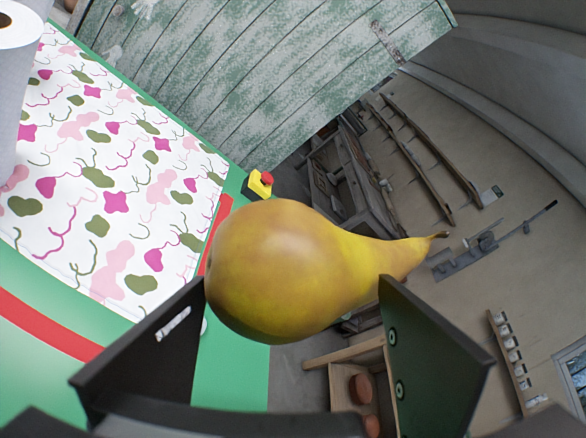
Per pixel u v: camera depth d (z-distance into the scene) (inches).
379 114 146.35
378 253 4.77
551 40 29.61
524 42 36.37
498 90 75.98
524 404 33.59
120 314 12.37
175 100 29.02
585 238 43.79
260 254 3.25
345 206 134.78
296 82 28.06
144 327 2.35
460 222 80.70
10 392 5.77
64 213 12.39
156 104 24.84
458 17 60.97
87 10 20.18
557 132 53.48
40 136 12.71
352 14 22.60
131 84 23.11
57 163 13.21
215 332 16.64
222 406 13.59
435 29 22.67
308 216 3.83
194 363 3.53
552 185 58.18
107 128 18.06
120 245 14.61
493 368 48.61
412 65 153.79
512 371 40.07
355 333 82.63
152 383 2.27
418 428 2.32
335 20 23.16
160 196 19.35
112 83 20.81
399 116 143.24
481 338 55.73
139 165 19.13
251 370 16.86
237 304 3.25
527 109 64.01
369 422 50.55
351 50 25.34
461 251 75.02
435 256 70.96
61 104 15.05
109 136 17.89
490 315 51.71
